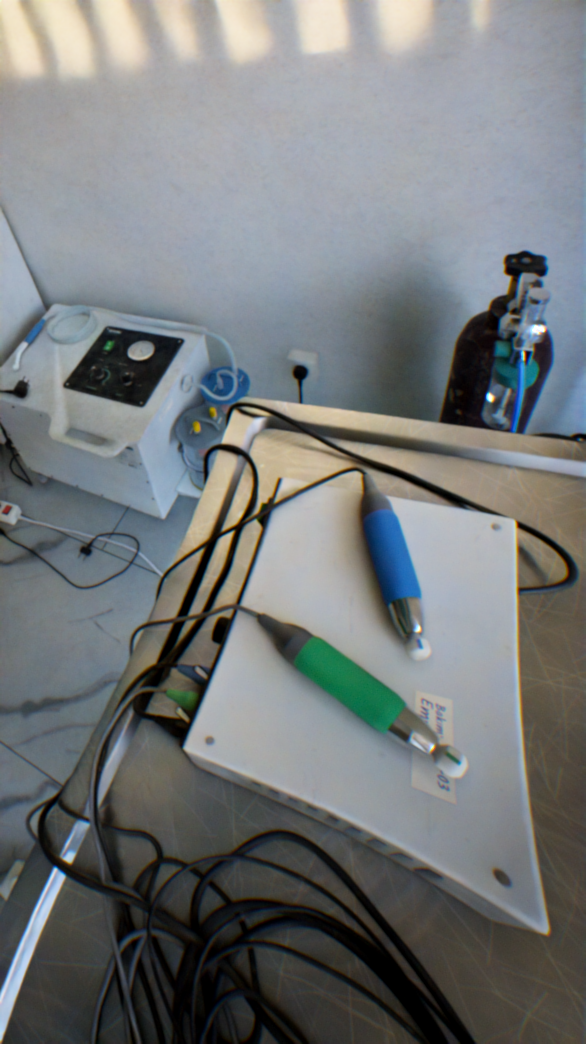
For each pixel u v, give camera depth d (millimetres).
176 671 477
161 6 998
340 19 818
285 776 311
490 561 347
